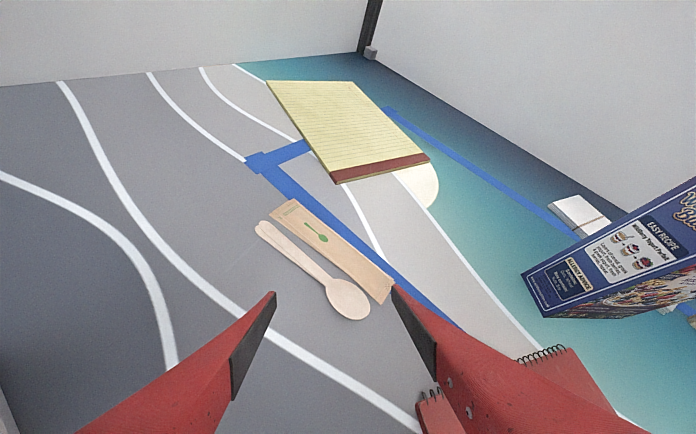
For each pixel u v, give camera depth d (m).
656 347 0.328
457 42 0.610
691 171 0.471
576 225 0.446
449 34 0.612
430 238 0.344
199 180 0.302
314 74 0.580
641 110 0.475
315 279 0.262
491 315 0.291
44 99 0.318
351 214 0.333
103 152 0.291
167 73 0.426
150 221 0.254
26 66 0.317
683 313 0.387
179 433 0.057
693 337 0.359
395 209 0.363
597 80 0.492
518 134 0.620
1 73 0.306
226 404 0.081
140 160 0.298
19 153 0.263
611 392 0.270
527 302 0.318
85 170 0.270
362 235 0.316
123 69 0.388
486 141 0.600
